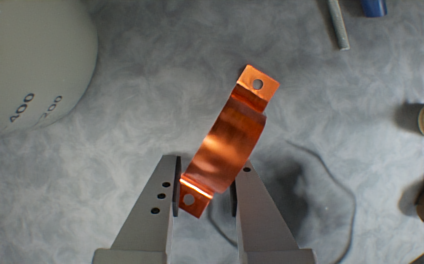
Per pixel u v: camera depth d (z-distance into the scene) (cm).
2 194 17.8
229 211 17.8
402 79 17.5
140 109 17.6
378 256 18.0
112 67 17.5
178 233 17.9
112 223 17.8
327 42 17.4
